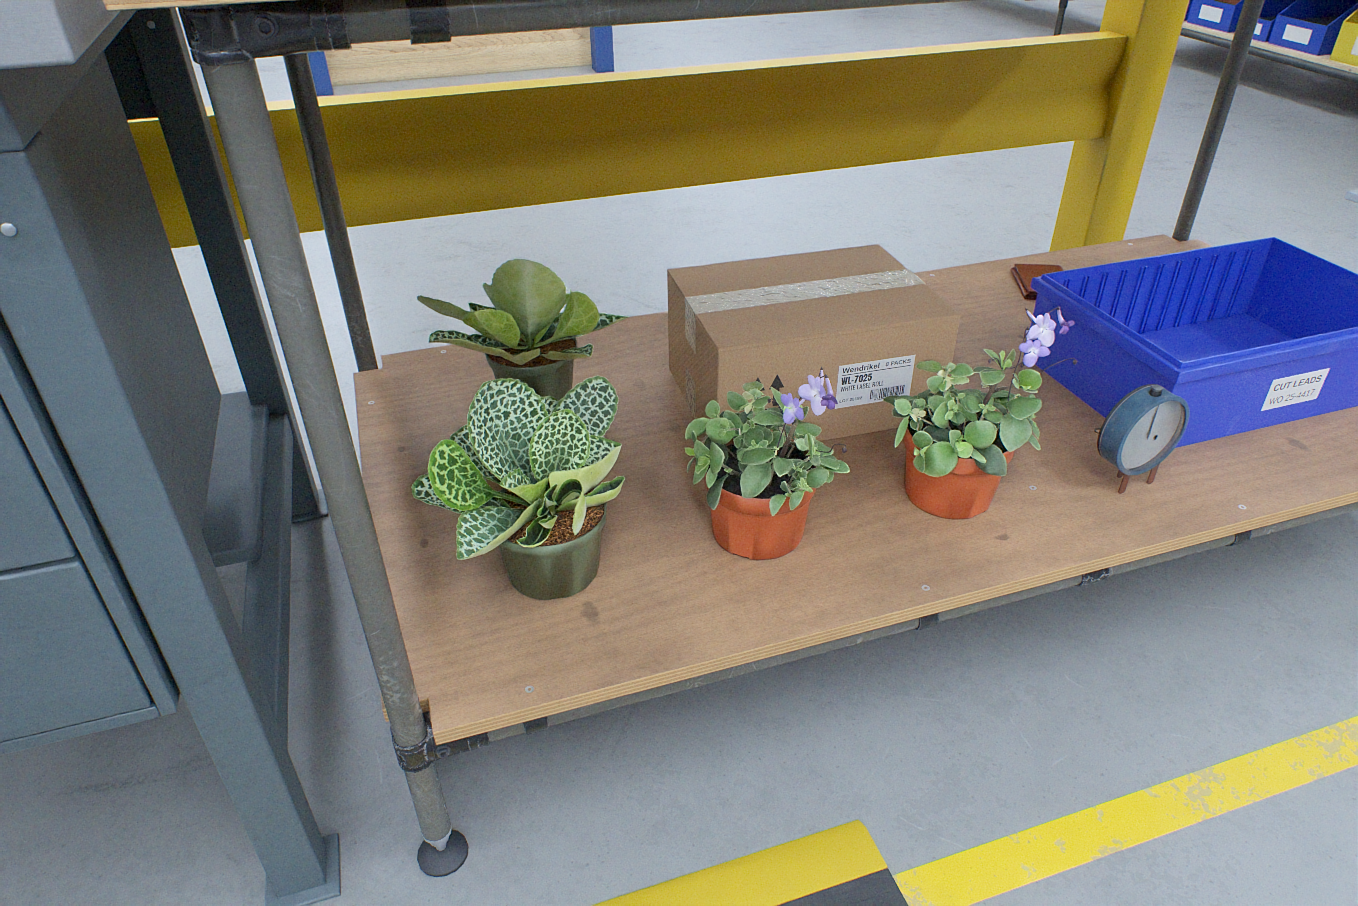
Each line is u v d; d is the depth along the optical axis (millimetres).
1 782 1003
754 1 563
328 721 1068
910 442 1017
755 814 967
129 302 807
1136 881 905
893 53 1582
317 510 1378
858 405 1151
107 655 669
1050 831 949
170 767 1018
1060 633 1175
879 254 1266
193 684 720
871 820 961
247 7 482
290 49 500
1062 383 1274
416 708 798
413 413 1225
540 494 906
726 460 962
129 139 916
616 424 1201
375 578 706
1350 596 1227
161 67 1014
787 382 1102
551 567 903
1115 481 1095
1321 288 1317
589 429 962
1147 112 1768
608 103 1453
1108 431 1035
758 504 927
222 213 1114
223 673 723
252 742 771
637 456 1142
